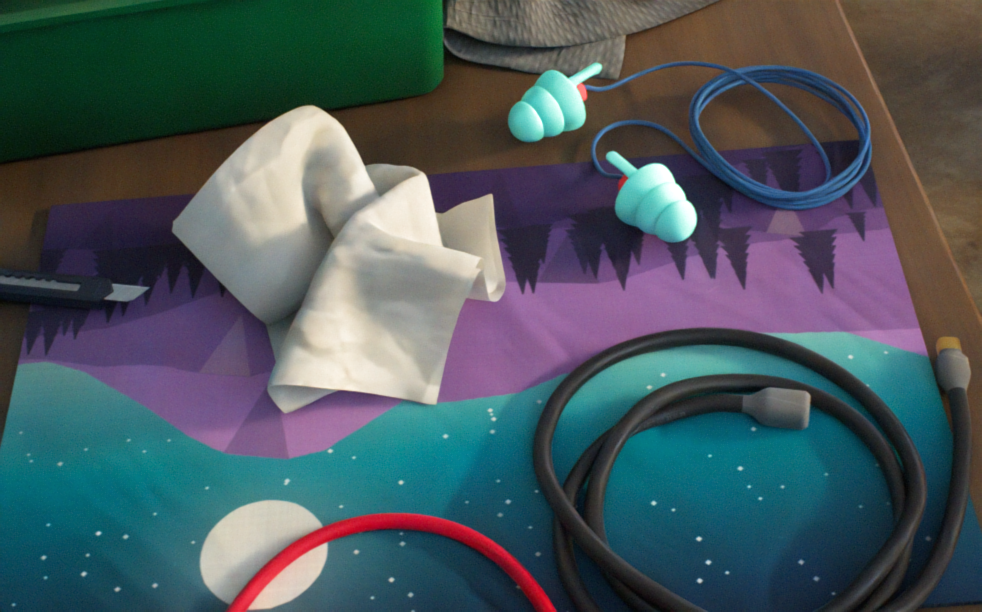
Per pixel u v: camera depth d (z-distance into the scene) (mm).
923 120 1979
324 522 604
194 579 591
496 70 782
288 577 588
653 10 802
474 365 651
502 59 784
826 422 620
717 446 615
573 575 572
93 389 657
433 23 735
